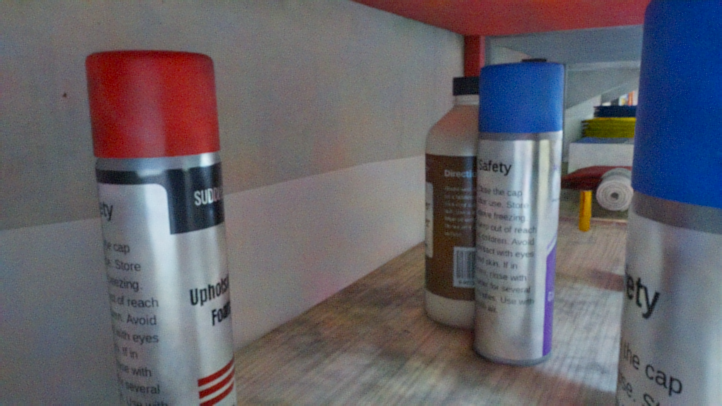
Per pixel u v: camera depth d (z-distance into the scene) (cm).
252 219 50.0
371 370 44.2
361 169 67.6
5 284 31.3
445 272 51.4
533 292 43.3
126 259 27.9
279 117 52.5
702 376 13.1
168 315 28.5
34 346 33.0
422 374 43.4
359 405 39.2
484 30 89.6
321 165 59.6
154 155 27.0
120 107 26.5
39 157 32.5
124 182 27.1
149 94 26.5
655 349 14.1
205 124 28.6
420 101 82.4
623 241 82.3
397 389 41.2
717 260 12.5
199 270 29.0
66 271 34.5
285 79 52.9
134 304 28.3
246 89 48.1
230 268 47.8
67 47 33.5
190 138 27.8
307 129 56.8
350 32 63.0
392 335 50.8
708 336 12.9
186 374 29.3
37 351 33.2
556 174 42.6
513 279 43.2
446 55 90.7
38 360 33.3
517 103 40.8
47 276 33.4
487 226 43.8
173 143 27.3
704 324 12.9
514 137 41.3
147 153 26.9
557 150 42.2
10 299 31.6
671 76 13.1
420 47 81.0
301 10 54.4
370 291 62.7
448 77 92.2
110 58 26.2
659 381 14.1
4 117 30.6
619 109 223.4
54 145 33.3
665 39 13.3
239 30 46.8
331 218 62.1
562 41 109.2
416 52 79.8
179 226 28.0
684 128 12.9
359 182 67.3
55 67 33.0
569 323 52.7
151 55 26.3
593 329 51.2
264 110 50.5
